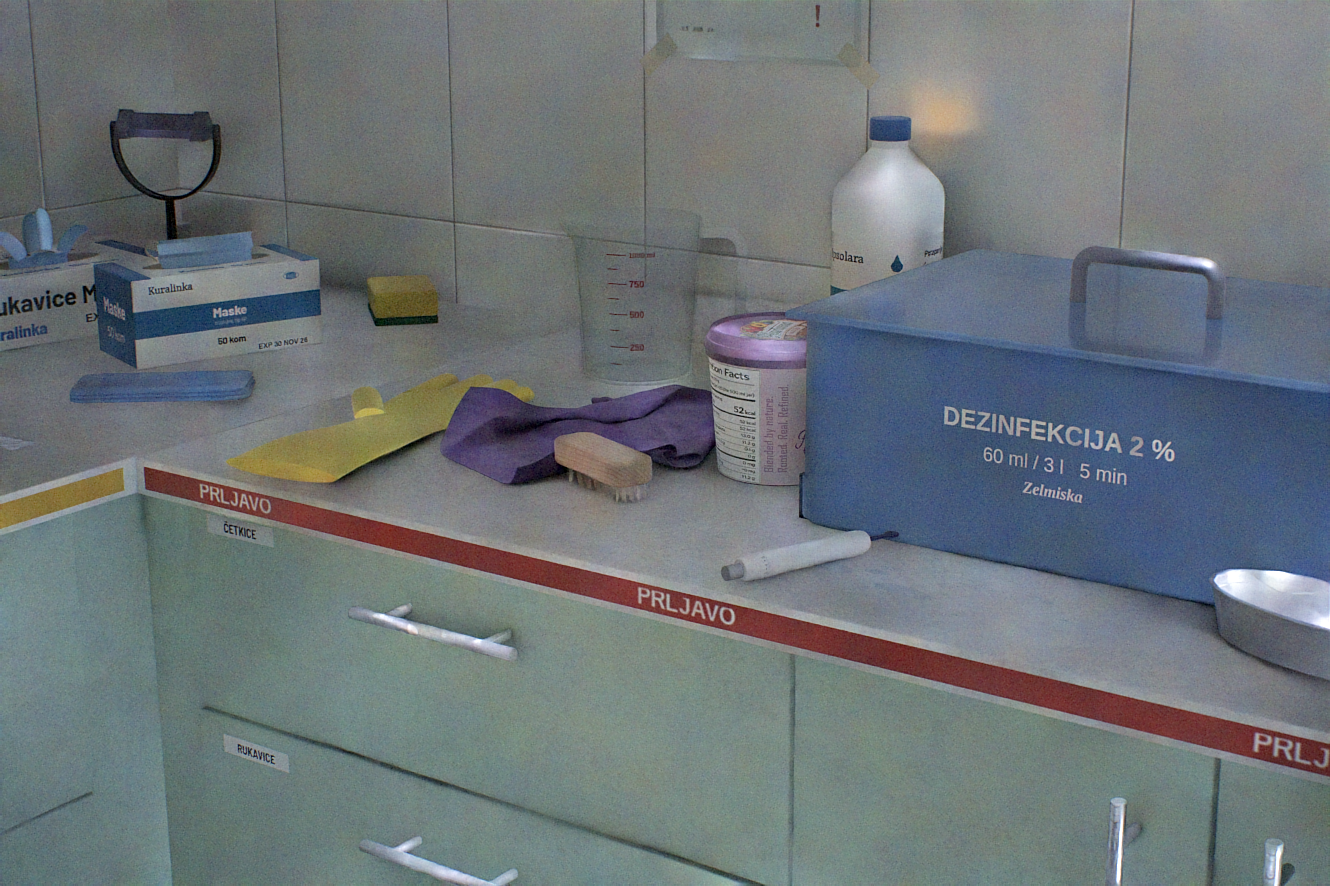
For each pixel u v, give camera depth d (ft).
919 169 5.722
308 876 5.554
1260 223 5.546
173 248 6.474
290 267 6.539
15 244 6.729
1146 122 5.667
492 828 5.107
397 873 5.346
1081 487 4.376
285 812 5.550
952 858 4.339
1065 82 5.778
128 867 5.806
